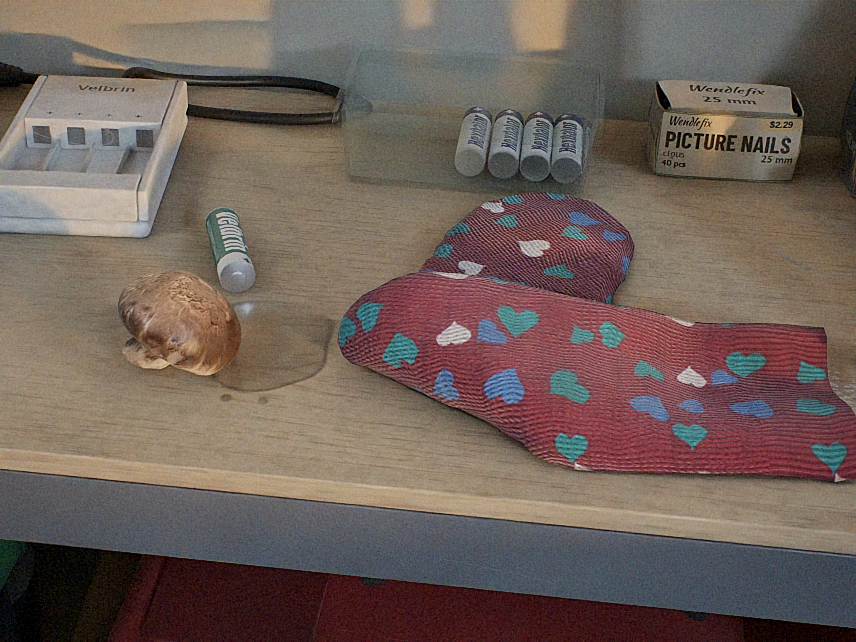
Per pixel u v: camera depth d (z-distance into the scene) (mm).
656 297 605
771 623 702
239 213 653
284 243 631
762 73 759
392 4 761
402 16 764
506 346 516
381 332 527
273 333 570
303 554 510
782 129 686
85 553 983
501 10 756
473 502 491
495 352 513
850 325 593
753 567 492
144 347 534
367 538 503
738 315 596
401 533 500
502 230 628
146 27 782
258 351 559
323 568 512
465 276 538
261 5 769
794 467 500
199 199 663
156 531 512
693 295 608
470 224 633
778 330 548
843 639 695
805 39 747
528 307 531
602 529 491
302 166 696
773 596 497
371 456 506
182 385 537
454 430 520
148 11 777
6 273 600
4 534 520
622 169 707
